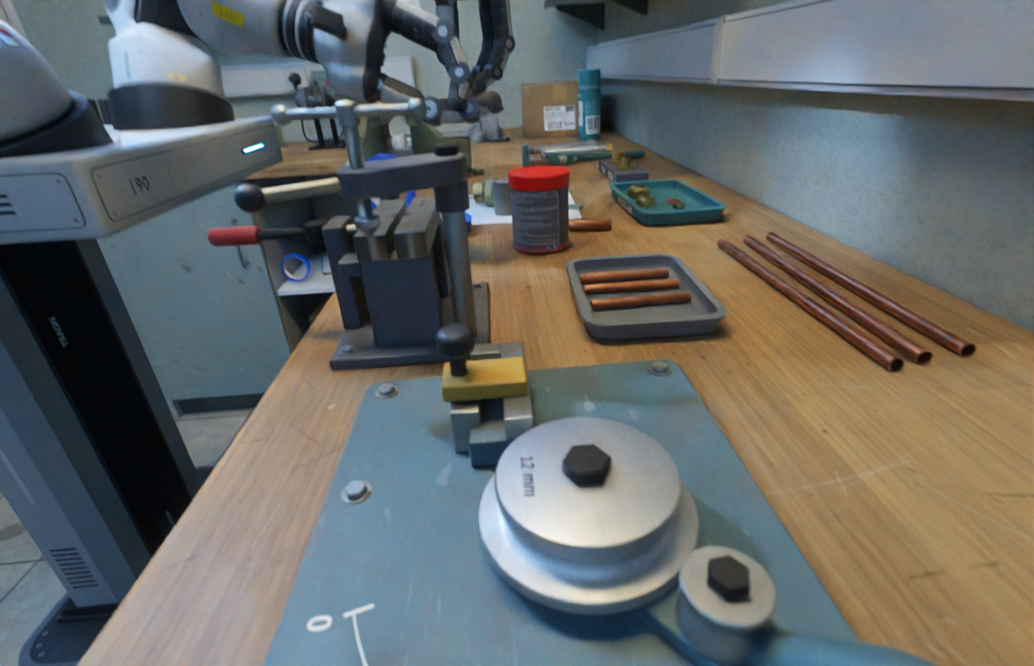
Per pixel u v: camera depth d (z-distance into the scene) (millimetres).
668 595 206
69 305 830
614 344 438
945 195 498
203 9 522
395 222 436
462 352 289
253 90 1926
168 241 1611
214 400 1928
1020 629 210
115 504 894
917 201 531
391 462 301
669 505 211
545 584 204
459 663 196
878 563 239
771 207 812
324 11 475
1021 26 381
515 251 673
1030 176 420
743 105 876
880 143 575
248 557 260
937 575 233
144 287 1669
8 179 499
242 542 268
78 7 1816
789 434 323
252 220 1601
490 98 552
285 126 2023
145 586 248
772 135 793
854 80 552
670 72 1098
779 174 782
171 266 1646
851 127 619
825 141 668
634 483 223
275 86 1925
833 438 318
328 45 529
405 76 1941
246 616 231
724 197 877
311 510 286
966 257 480
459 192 382
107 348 900
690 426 316
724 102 945
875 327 425
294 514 284
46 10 1814
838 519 262
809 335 435
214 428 1853
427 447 311
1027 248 426
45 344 783
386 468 296
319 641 207
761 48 731
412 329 428
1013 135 431
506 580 213
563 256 646
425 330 429
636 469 231
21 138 523
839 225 653
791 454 307
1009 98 396
